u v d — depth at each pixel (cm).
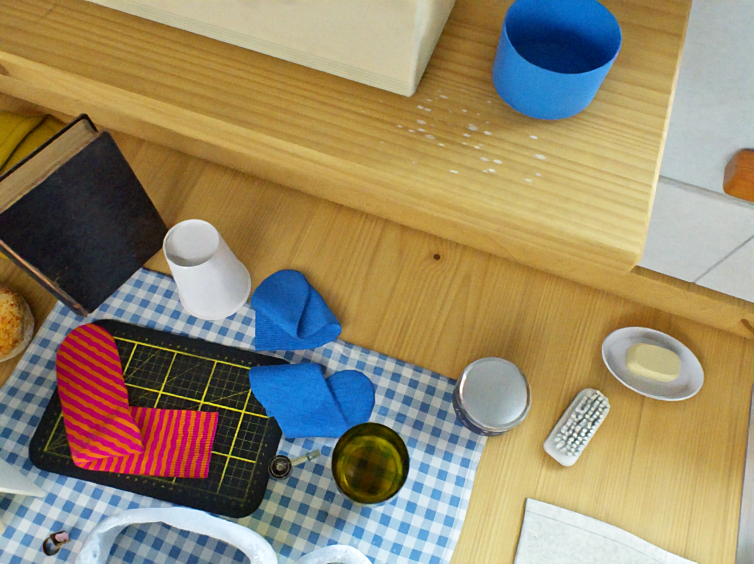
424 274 73.9
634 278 68.2
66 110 82.4
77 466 63.1
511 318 71.6
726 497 63.2
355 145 29.3
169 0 30.6
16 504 61.6
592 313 72.0
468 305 72.2
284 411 65.3
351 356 69.0
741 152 48.5
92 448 62.1
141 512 55.1
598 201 28.2
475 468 63.9
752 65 42.3
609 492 63.2
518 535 61.3
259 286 71.8
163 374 67.5
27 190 52.4
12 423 65.1
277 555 60.0
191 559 59.7
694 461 64.8
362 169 28.9
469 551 60.5
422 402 66.9
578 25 30.6
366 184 29.6
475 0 33.8
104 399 65.7
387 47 28.1
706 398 67.8
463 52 32.1
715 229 57.7
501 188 28.4
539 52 32.1
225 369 67.9
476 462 64.2
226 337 69.8
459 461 64.2
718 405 67.5
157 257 74.2
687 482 63.8
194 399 66.3
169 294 71.9
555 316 71.8
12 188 52.9
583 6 29.6
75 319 70.4
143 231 69.4
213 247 62.8
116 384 66.6
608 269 28.5
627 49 32.4
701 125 48.5
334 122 29.9
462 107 30.5
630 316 71.9
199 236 63.3
